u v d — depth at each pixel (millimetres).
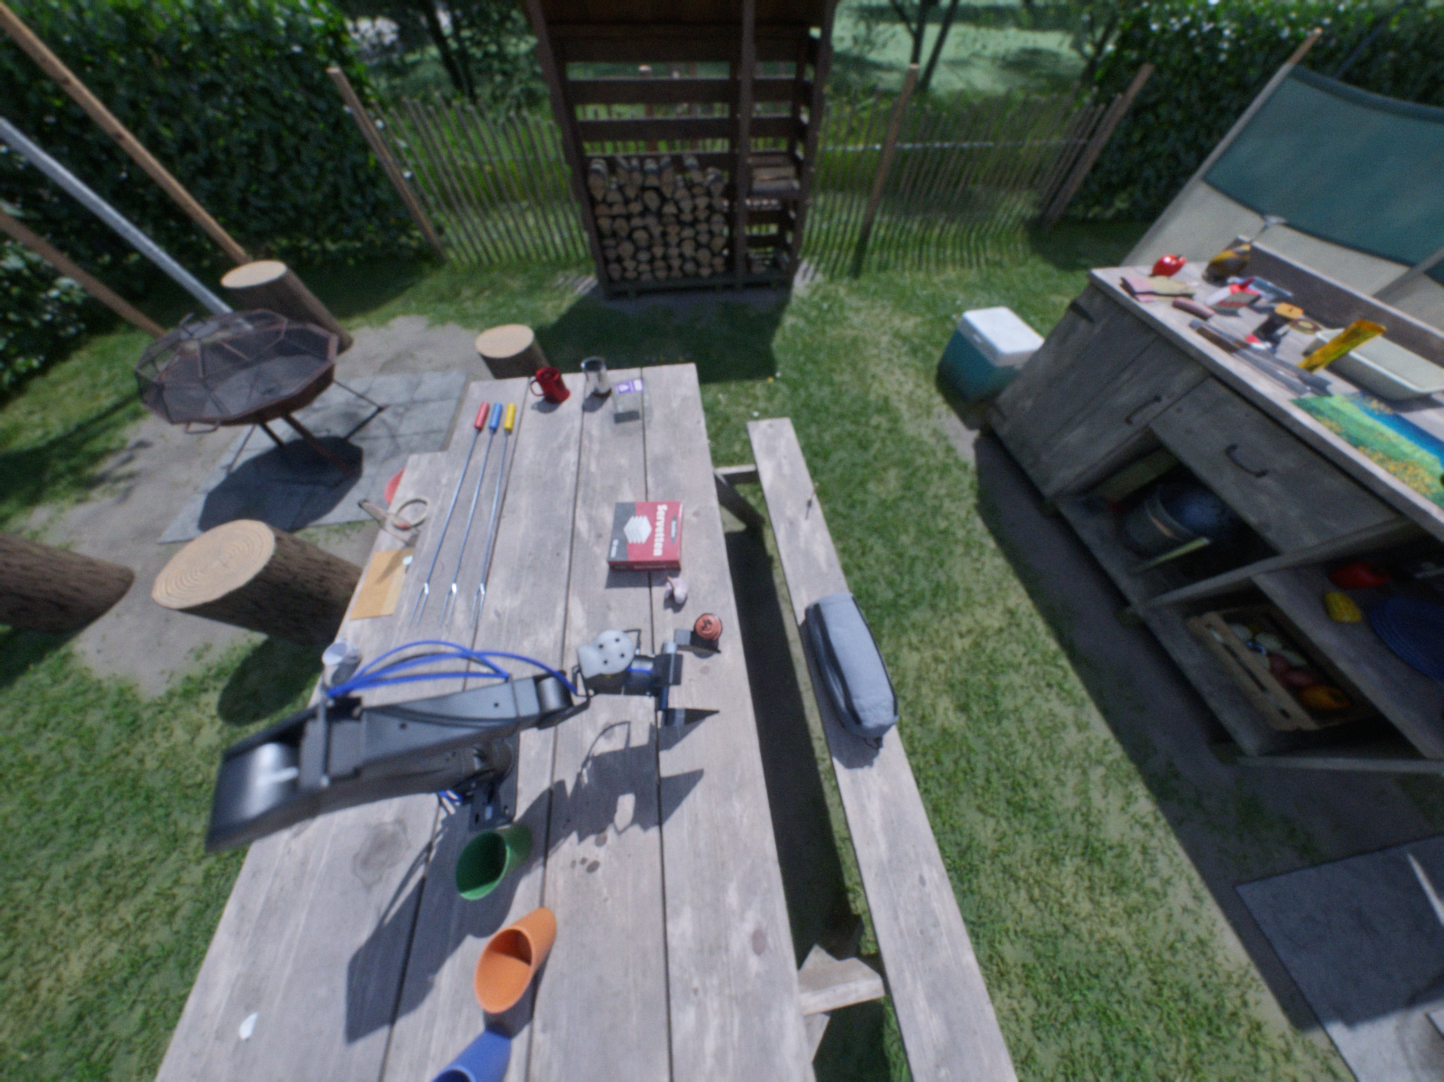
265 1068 484
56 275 2524
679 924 559
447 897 572
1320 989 1029
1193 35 2749
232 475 1940
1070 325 1600
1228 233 1647
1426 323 1248
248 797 311
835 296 2981
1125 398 1435
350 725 353
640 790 647
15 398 2232
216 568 1190
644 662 552
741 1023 509
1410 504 881
